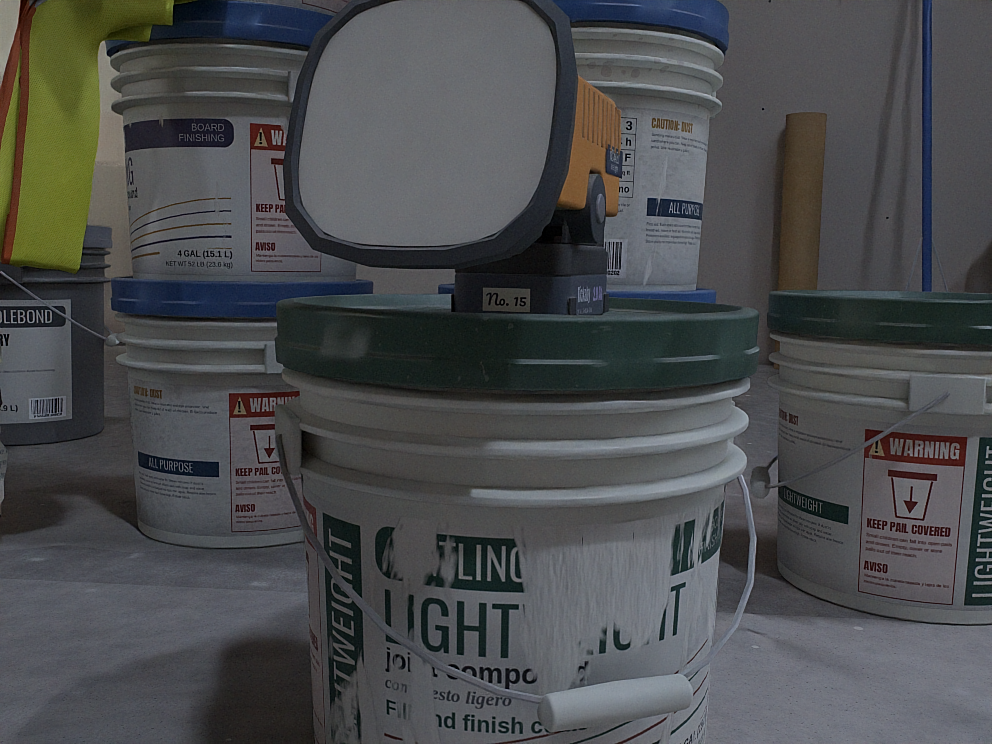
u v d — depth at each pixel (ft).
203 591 3.162
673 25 3.082
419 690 1.783
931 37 9.661
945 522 2.932
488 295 1.945
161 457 3.626
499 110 1.466
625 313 2.384
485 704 1.756
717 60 3.386
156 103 3.469
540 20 1.477
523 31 1.482
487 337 1.619
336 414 1.827
